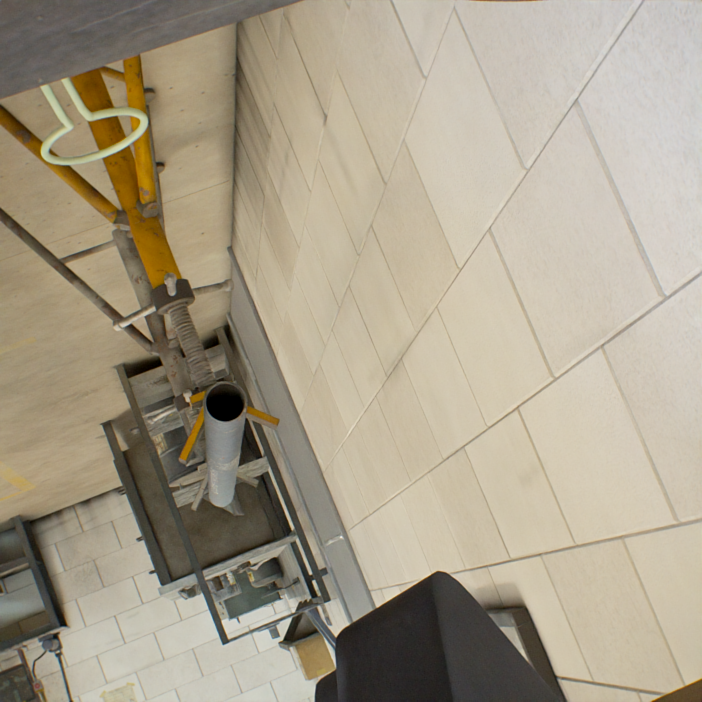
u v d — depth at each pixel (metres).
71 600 8.983
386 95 1.843
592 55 1.150
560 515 1.786
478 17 1.382
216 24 0.612
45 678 8.872
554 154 1.321
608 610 1.735
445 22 1.494
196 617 9.059
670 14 0.992
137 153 2.029
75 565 9.024
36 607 8.946
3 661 8.860
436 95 1.623
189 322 2.049
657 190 1.126
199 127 3.237
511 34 1.311
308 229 2.842
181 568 6.531
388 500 3.189
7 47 0.554
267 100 2.744
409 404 2.498
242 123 3.180
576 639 1.955
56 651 8.777
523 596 2.175
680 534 1.379
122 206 2.073
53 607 8.867
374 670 0.053
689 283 1.134
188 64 2.855
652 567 1.503
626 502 1.504
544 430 1.712
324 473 4.236
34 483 7.543
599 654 1.858
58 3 0.535
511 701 0.055
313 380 3.660
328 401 3.532
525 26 1.269
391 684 0.051
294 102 2.480
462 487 2.316
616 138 1.167
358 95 1.994
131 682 8.934
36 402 5.505
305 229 2.880
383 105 1.878
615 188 1.214
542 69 1.269
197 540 6.564
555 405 1.627
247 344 5.108
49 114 2.820
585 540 1.717
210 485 2.816
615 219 1.234
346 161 2.239
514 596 2.240
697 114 1.010
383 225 2.153
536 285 1.527
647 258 1.205
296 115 2.508
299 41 2.243
